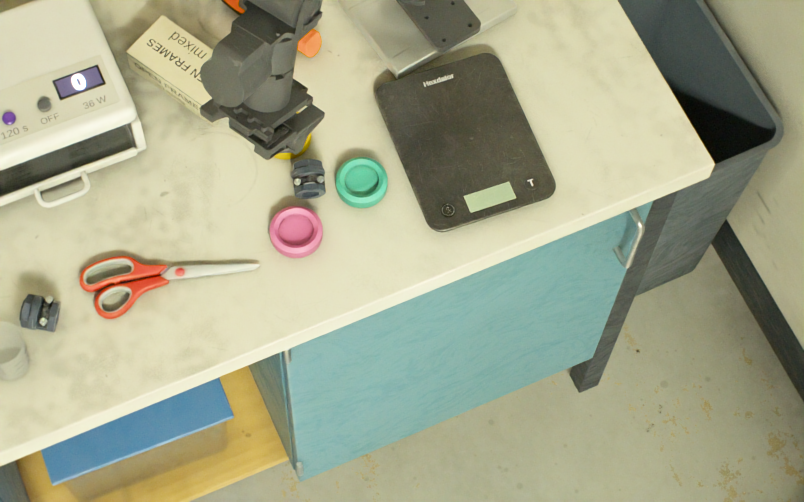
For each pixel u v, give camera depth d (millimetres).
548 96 2021
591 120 2008
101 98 1884
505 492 2731
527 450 2763
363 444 2504
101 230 1928
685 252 2771
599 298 2369
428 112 1987
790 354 2796
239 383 2590
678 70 2693
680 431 2784
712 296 2893
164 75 1974
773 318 2807
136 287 1886
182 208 1943
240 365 1888
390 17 2043
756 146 2534
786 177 2554
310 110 1806
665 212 2157
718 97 2593
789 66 2402
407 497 2723
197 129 1989
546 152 1987
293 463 2499
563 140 1995
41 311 1870
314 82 2021
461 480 2737
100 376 1850
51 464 2332
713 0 2562
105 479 2434
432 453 2756
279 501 2714
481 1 2057
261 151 1752
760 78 2509
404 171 1971
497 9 2052
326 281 1907
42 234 1924
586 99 2021
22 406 1832
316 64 2033
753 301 2862
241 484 2725
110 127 1887
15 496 2284
